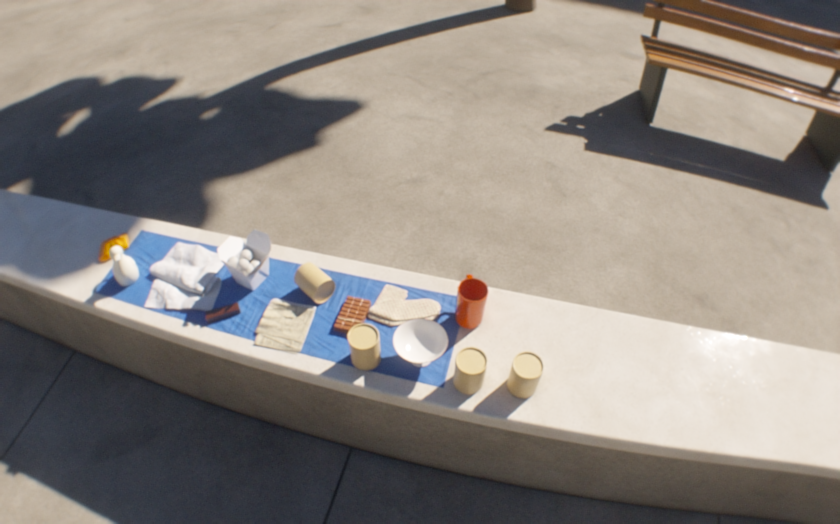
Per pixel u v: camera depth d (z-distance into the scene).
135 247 1.641
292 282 1.541
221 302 1.481
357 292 1.518
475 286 1.413
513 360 1.242
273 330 1.405
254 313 1.456
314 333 1.412
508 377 1.300
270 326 1.414
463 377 1.237
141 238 1.673
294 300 1.493
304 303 1.486
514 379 1.241
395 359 1.358
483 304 1.362
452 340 1.403
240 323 1.429
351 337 1.289
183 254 1.597
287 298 1.498
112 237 1.646
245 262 1.417
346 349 1.377
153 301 1.467
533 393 1.276
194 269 1.549
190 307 1.444
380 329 1.426
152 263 1.589
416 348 1.341
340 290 1.523
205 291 1.493
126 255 1.613
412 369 1.337
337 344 1.388
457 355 1.251
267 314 1.435
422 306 1.476
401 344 1.327
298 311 1.449
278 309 1.454
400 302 1.479
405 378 1.318
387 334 1.415
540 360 1.247
